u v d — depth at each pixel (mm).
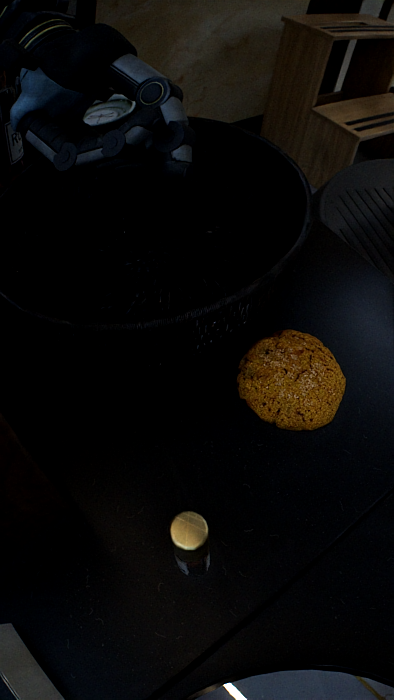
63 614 267
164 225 412
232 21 891
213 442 342
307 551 326
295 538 328
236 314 330
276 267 323
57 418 320
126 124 257
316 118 1137
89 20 620
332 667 257
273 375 354
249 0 849
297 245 337
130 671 265
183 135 284
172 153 291
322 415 357
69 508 296
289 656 294
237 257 413
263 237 431
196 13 797
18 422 270
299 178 375
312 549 328
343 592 320
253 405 351
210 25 862
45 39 230
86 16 604
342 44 1218
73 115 300
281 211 424
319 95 1313
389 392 394
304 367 362
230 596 302
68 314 352
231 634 293
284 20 929
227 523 321
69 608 270
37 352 336
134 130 259
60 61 227
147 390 346
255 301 334
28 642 252
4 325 337
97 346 293
